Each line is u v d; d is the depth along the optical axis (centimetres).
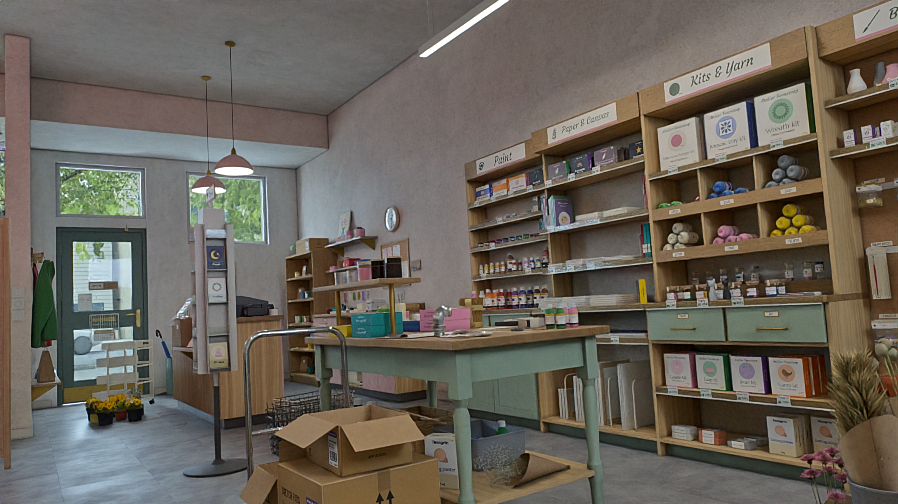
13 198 547.7
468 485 206.5
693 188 379.6
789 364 298.5
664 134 369.0
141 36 577.1
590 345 243.4
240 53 626.9
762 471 309.5
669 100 357.7
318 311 790.0
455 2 547.7
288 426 204.3
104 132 707.0
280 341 551.0
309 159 885.7
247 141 776.9
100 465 413.5
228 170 605.9
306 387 786.1
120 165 805.2
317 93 753.7
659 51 400.5
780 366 302.2
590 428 241.3
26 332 543.3
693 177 379.6
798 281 315.8
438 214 615.1
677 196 385.0
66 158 772.3
